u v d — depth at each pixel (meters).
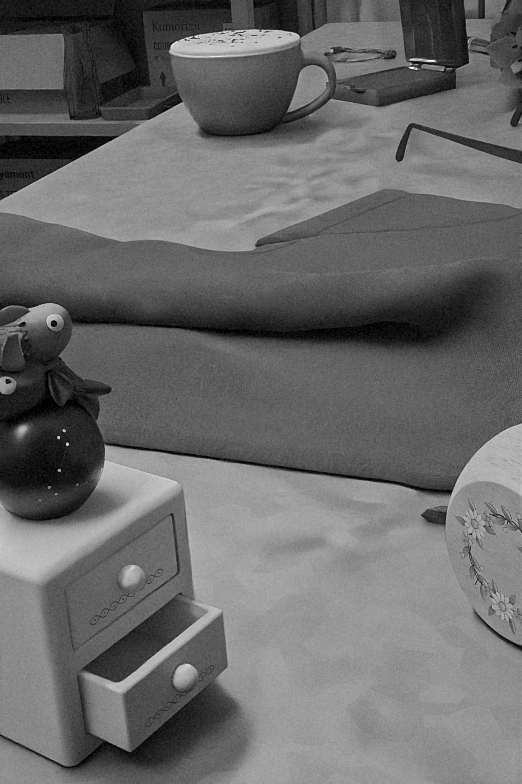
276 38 0.903
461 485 0.324
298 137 0.906
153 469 0.433
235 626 0.342
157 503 0.300
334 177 0.791
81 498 0.291
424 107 0.973
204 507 0.405
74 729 0.290
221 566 0.371
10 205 0.782
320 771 0.287
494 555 0.320
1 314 0.278
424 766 0.286
